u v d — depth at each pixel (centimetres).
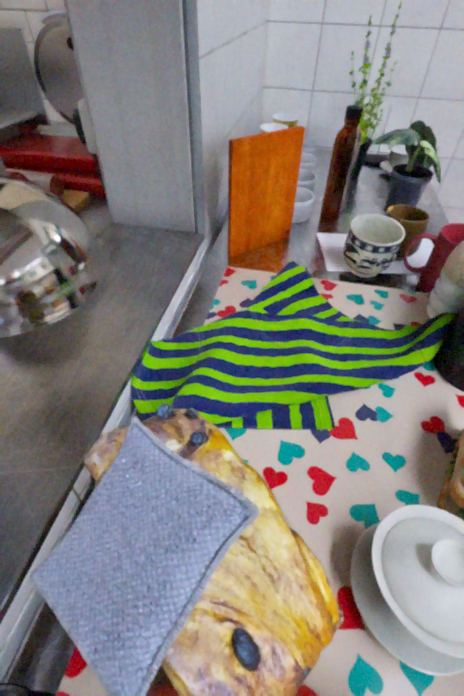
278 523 23.8
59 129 109.8
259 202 67.4
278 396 45.3
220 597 20.7
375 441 43.4
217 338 53.2
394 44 98.9
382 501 38.4
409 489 39.4
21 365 42.5
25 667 28.7
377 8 94.8
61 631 30.4
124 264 57.7
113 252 60.2
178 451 26.6
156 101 52.5
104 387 40.5
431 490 39.4
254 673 19.5
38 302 45.4
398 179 84.0
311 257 71.9
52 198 49.4
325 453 42.2
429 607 26.0
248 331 54.8
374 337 55.4
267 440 43.2
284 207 71.8
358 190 95.4
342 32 99.3
